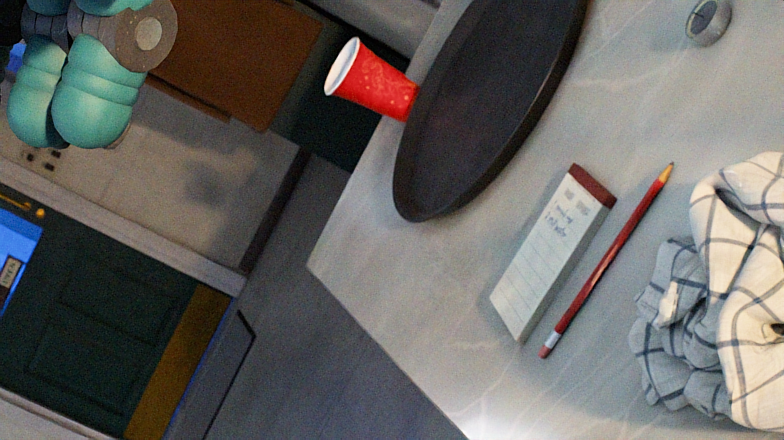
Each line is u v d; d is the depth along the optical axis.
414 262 1.173
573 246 0.859
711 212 0.594
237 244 5.903
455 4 1.471
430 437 3.122
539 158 1.012
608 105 0.936
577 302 0.821
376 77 1.371
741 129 0.739
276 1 3.475
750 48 0.773
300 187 5.813
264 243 5.925
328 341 4.289
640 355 0.665
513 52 1.182
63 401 5.823
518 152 1.061
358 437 3.586
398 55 4.250
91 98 0.159
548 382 0.817
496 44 1.242
